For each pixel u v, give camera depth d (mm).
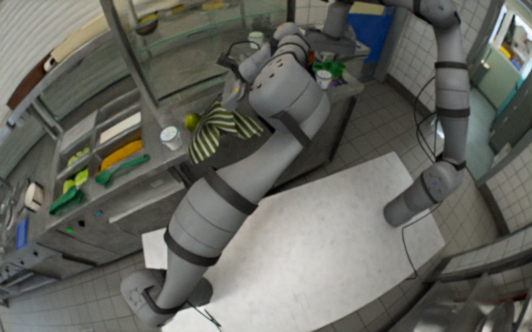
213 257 253
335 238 601
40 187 592
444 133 365
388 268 537
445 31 258
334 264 559
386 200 660
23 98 349
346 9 470
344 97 868
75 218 603
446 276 910
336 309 486
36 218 503
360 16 1471
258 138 901
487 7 532
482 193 1442
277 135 300
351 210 647
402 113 2044
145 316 219
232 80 574
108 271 1182
